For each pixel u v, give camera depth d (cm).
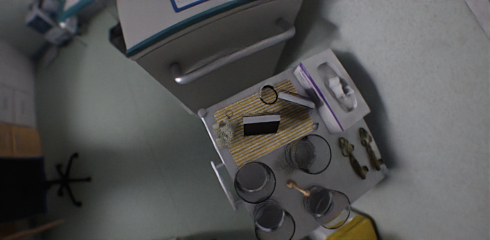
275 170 39.4
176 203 118.6
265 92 42.3
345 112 35.6
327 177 39.1
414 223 38.4
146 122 128.6
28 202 59.8
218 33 36.1
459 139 20.5
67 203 115.7
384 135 42.6
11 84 98.9
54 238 108.6
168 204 118.4
